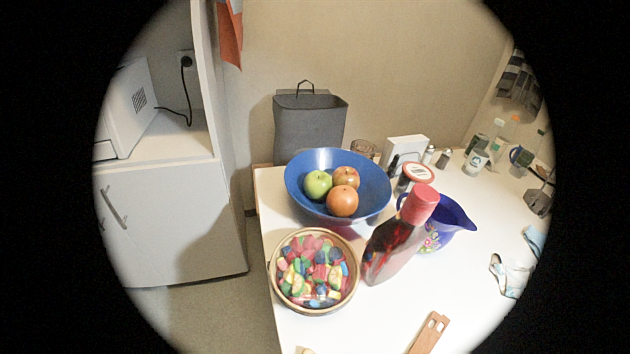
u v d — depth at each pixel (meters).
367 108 1.119
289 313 0.315
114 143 0.460
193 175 0.564
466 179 0.698
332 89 0.985
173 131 0.653
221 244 0.790
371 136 1.256
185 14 0.598
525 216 0.573
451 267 0.414
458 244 0.466
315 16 0.763
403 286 0.373
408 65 1.030
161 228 0.640
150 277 0.780
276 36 0.766
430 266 0.413
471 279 0.393
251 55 0.779
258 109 0.927
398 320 0.323
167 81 0.710
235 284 0.985
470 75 1.204
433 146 0.677
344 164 0.589
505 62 1.172
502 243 0.478
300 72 0.886
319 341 0.288
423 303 0.349
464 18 0.942
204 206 0.646
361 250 0.428
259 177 0.570
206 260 0.824
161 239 0.670
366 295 0.354
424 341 0.290
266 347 0.788
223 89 0.771
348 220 0.387
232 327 0.828
